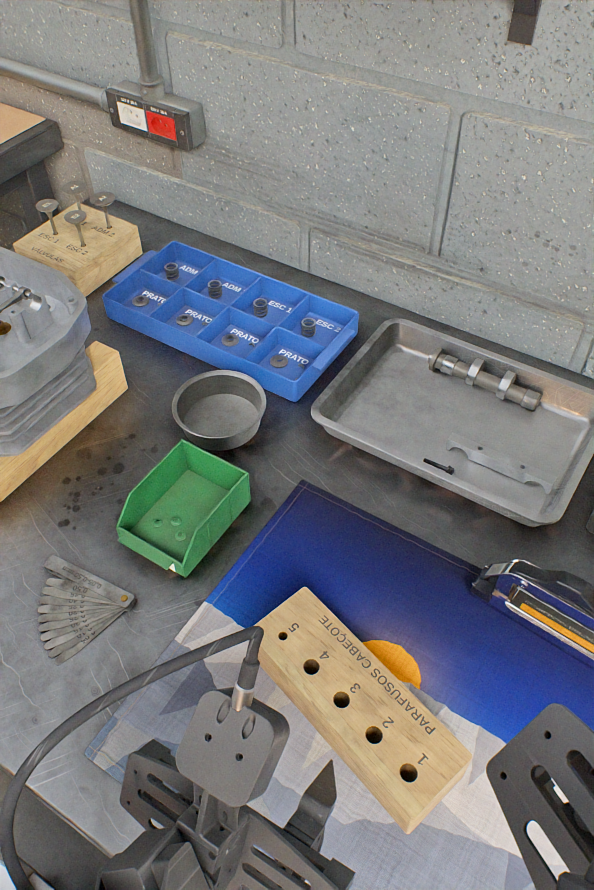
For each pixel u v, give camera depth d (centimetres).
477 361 85.5
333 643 61.5
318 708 57.9
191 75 93.2
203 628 67.5
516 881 54.1
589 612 60.3
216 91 92.7
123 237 101.8
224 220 106.8
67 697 63.7
